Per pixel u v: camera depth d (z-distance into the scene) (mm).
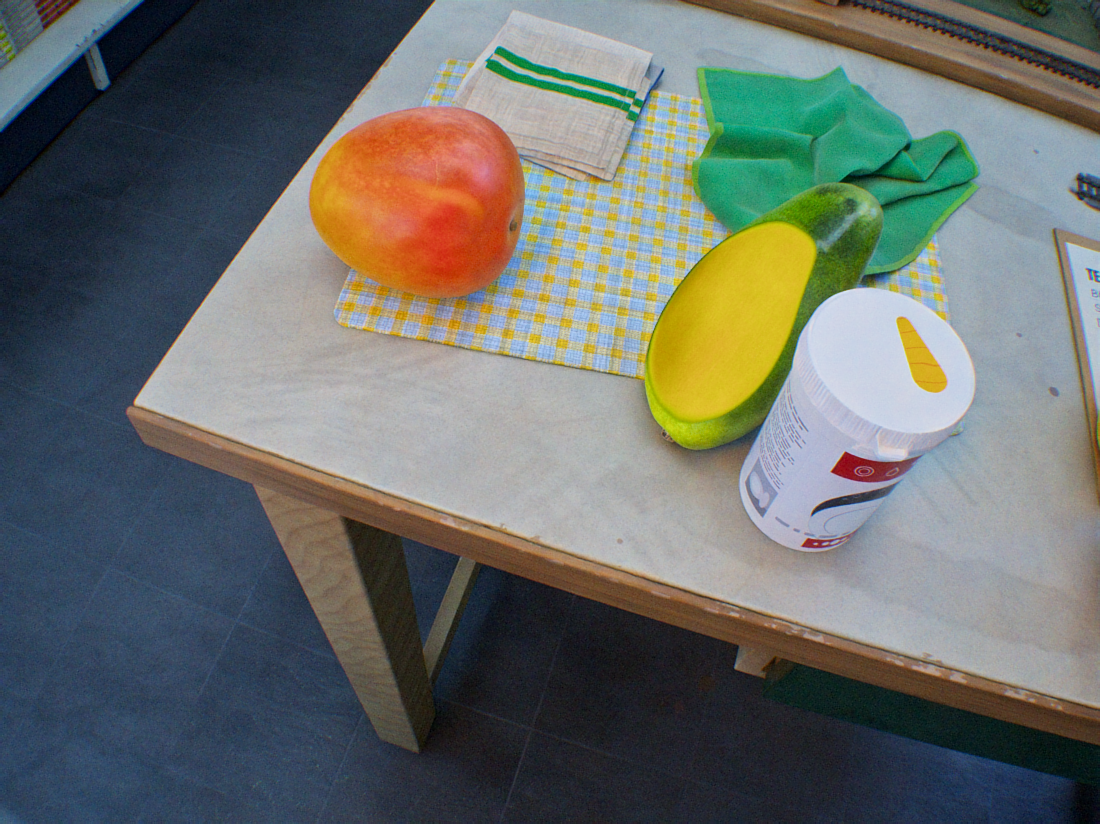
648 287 465
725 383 381
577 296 457
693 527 387
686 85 579
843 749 1134
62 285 1493
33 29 1632
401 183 378
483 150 388
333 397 411
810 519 358
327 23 2018
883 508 400
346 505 397
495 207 392
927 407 298
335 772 1070
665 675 1181
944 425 293
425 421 408
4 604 1148
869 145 512
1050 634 367
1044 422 437
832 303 322
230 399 406
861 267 373
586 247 478
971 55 613
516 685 1158
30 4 1596
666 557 377
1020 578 383
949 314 473
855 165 500
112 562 1204
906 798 1097
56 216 1591
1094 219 542
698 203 507
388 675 771
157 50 1923
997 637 365
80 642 1131
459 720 1124
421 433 404
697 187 507
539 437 408
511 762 1098
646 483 398
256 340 427
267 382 413
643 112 554
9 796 998
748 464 387
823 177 508
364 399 412
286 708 1112
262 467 394
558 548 377
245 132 1763
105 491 1268
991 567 385
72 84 1710
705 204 503
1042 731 396
